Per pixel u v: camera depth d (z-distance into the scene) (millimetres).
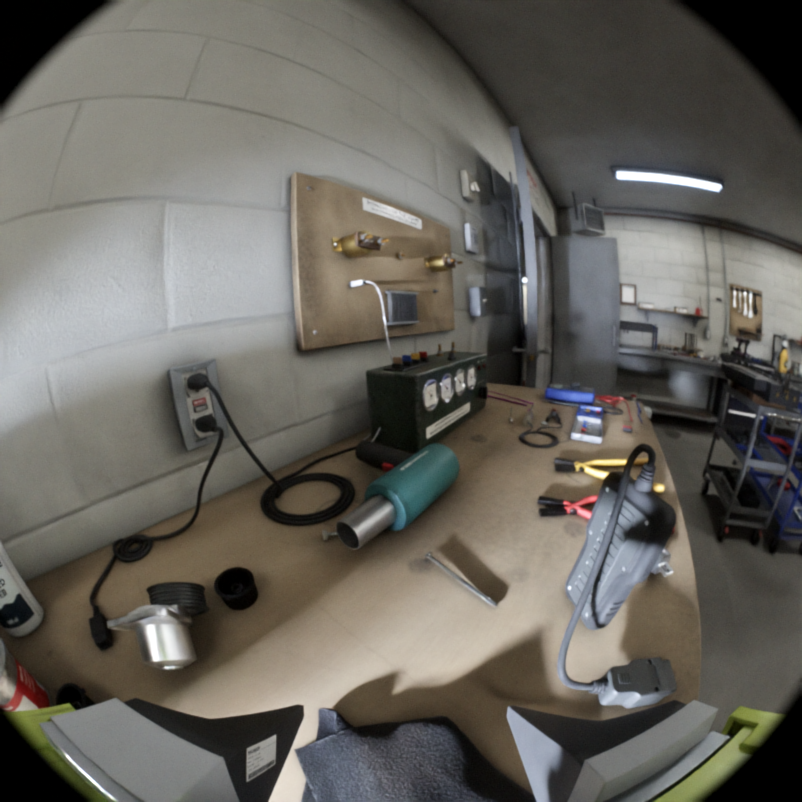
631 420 632
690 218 2062
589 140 1474
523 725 58
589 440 549
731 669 303
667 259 2490
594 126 1262
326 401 616
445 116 823
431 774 85
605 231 2620
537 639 190
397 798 69
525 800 54
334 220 523
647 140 1145
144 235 281
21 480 168
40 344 189
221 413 387
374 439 592
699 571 878
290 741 58
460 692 156
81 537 244
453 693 156
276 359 507
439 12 528
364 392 705
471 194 974
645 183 1829
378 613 239
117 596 201
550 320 2893
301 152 444
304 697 153
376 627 224
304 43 328
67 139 108
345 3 320
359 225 578
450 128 860
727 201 1284
